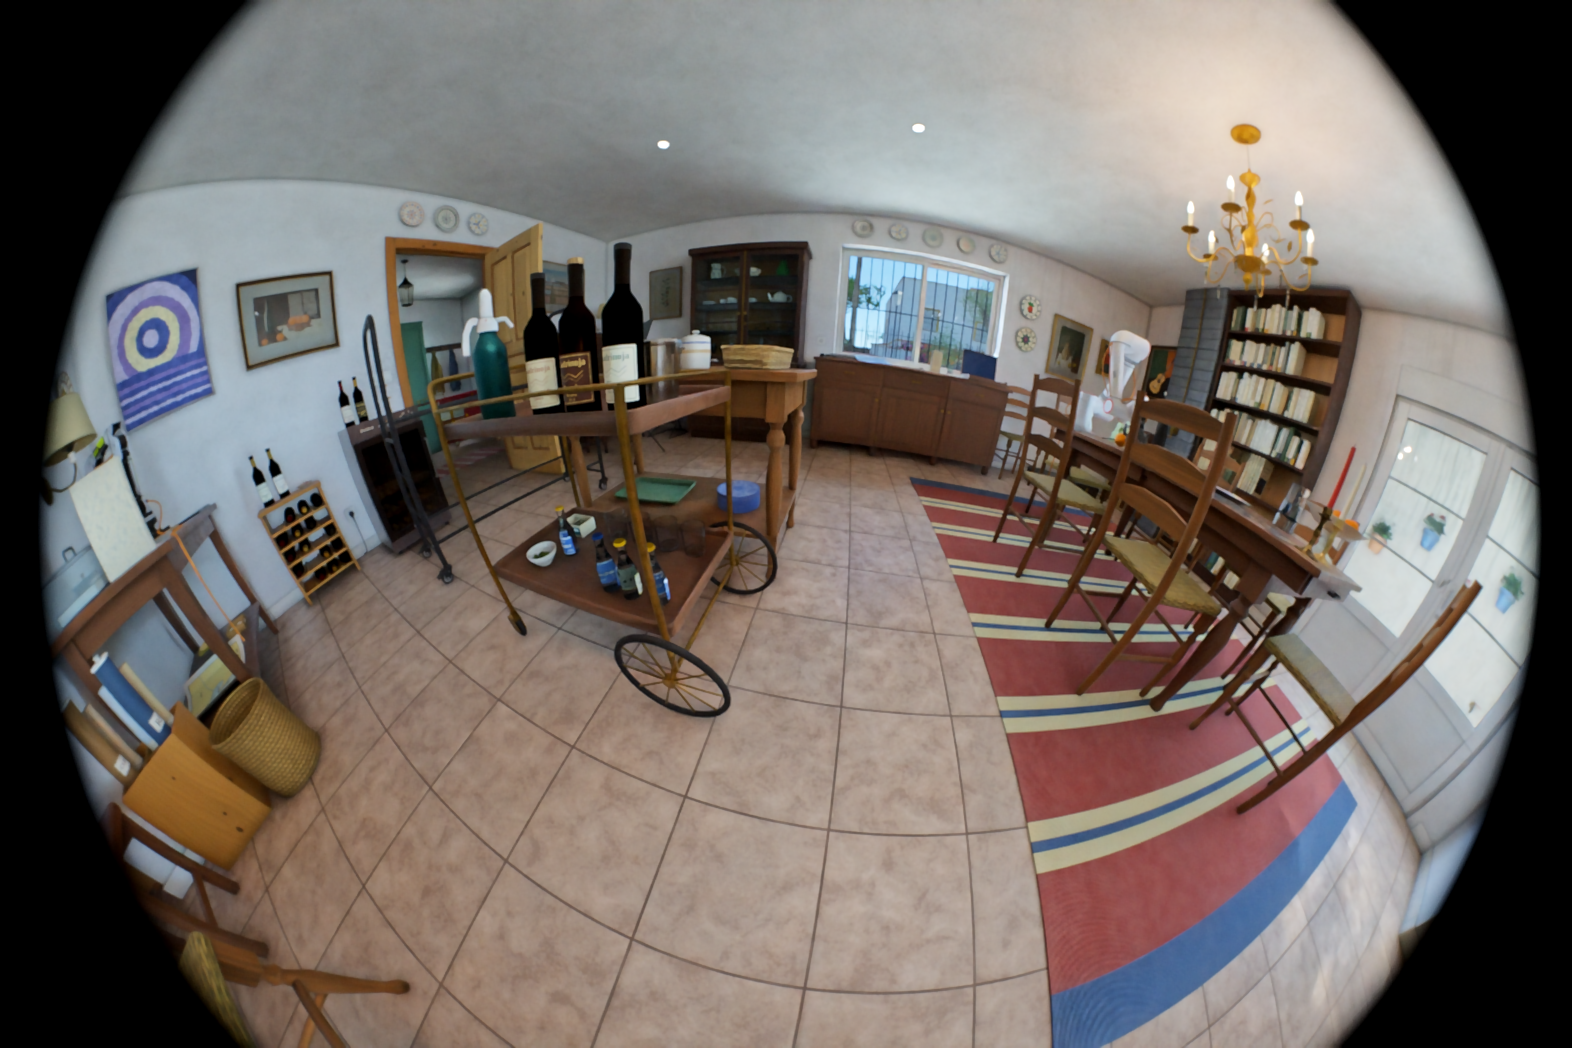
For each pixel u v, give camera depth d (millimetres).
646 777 575
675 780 582
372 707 413
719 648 962
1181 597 494
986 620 1095
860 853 458
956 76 484
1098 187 774
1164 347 1678
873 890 384
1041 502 2336
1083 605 1144
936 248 2233
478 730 536
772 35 406
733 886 390
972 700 795
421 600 862
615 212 1951
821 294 2704
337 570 728
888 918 329
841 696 831
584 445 2917
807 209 2216
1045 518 1172
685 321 3040
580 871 347
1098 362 2269
